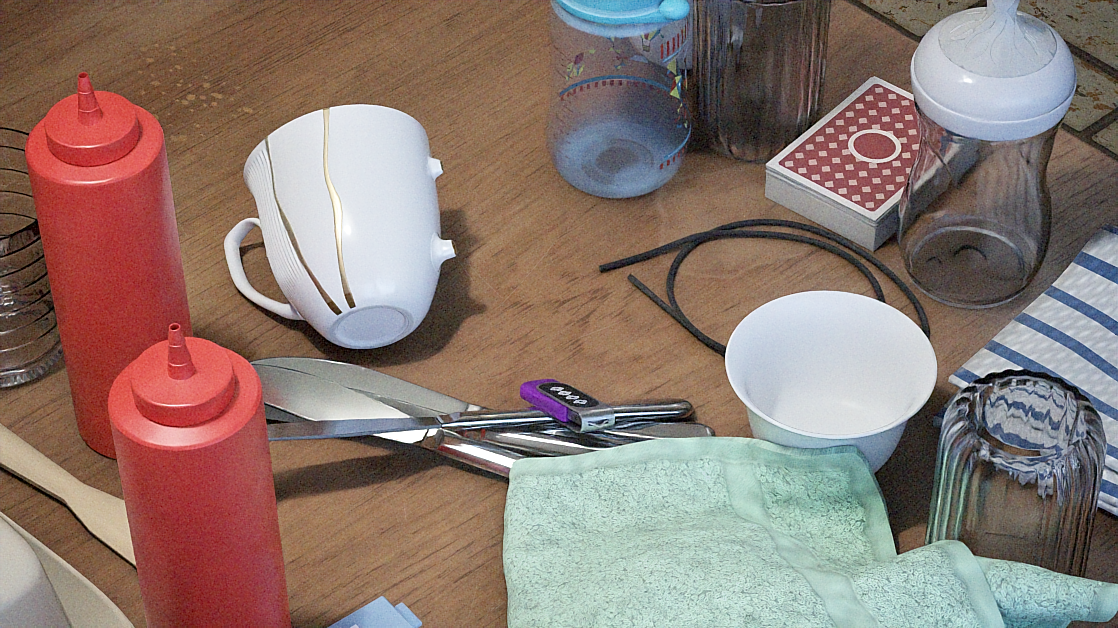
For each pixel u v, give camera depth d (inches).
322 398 44.77
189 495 36.70
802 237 48.34
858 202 48.04
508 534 42.34
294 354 46.37
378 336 45.82
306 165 45.34
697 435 44.42
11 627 39.68
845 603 38.54
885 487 43.88
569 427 43.60
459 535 43.17
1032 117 43.88
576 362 46.16
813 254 48.20
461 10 53.84
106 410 43.65
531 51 52.80
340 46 52.98
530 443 44.02
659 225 48.84
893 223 48.37
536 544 41.73
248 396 36.77
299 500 43.78
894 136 49.43
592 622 39.30
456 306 47.25
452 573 42.56
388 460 44.44
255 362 45.42
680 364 46.10
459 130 50.96
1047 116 43.95
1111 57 100.74
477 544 43.02
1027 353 45.23
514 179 49.85
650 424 44.62
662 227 48.79
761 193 49.49
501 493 43.85
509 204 49.32
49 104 51.67
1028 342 45.43
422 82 52.08
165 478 36.49
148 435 36.22
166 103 51.66
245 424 36.45
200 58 52.72
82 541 43.14
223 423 36.37
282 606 39.55
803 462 42.22
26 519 43.52
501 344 46.51
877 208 47.91
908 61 52.44
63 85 52.12
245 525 37.57
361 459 44.46
